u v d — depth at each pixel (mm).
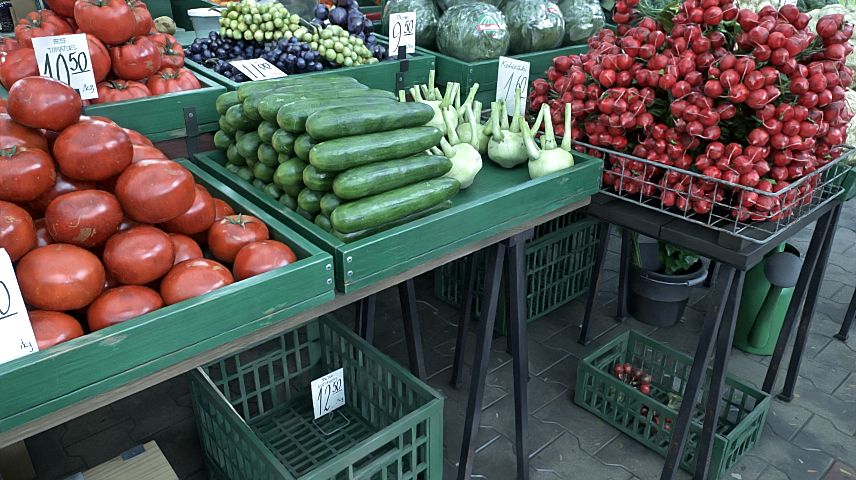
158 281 778
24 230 663
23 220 665
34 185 687
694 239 1102
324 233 856
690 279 2002
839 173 1229
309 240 871
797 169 1050
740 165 1012
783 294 1863
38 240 713
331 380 1320
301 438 1317
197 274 729
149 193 725
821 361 1927
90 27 1045
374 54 1428
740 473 1527
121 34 1064
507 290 1836
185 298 719
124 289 699
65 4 1115
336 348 1365
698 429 1457
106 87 1055
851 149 1251
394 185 909
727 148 1025
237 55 1382
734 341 1993
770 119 1001
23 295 654
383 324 2112
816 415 1711
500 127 1235
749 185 1026
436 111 1208
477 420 1251
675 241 1131
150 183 727
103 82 1078
